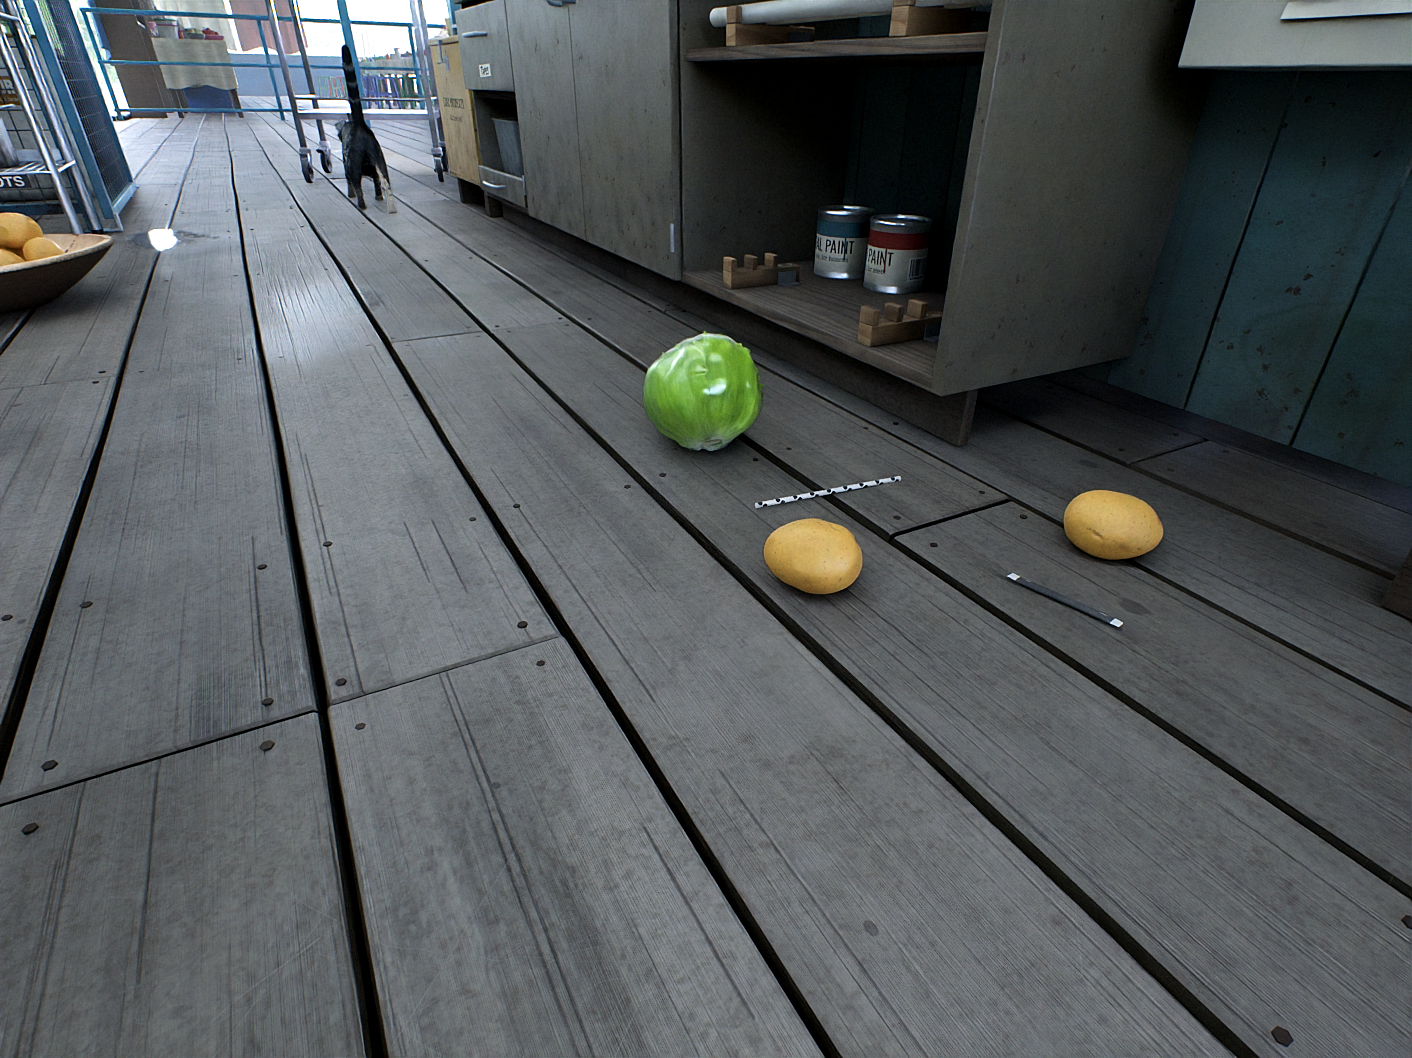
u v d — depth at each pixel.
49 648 0.653
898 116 1.425
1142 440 1.078
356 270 1.955
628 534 0.834
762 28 1.203
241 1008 0.402
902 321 1.102
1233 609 0.729
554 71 1.780
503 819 0.507
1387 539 0.846
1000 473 0.981
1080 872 0.482
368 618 0.697
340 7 7.138
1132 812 0.522
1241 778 0.558
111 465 0.958
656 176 1.466
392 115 3.521
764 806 0.522
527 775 0.539
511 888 0.464
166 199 3.025
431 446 1.025
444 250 2.206
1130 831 0.509
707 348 0.928
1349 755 0.571
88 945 0.430
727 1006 0.406
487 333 1.525
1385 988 0.422
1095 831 0.508
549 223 2.073
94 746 0.559
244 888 0.462
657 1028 0.396
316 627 0.687
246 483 0.922
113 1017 0.398
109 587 0.731
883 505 0.895
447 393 1.198
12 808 0.510
